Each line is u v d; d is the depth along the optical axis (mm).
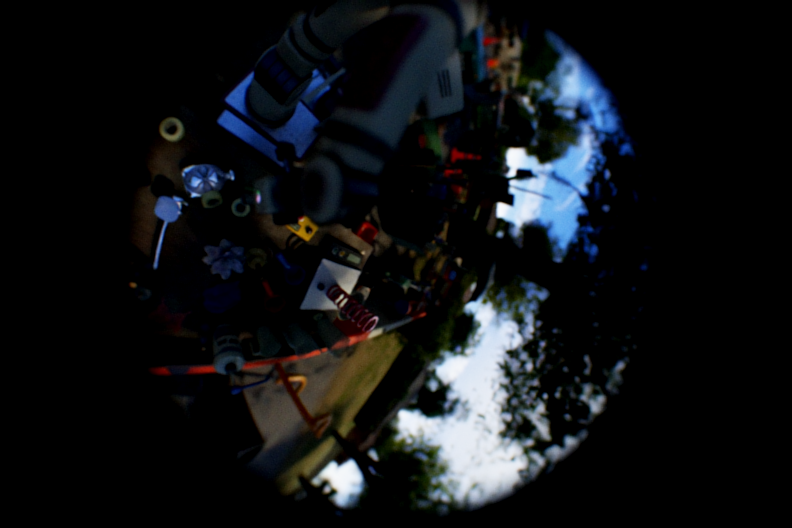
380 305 2724
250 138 503
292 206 135
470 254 6365
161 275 137
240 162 250
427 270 5533
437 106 166
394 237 2271
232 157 228
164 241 138
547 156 9267
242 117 223
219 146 189
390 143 104
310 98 395
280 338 538
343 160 97
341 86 629
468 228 6407
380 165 122
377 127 86
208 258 206
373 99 73
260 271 310
